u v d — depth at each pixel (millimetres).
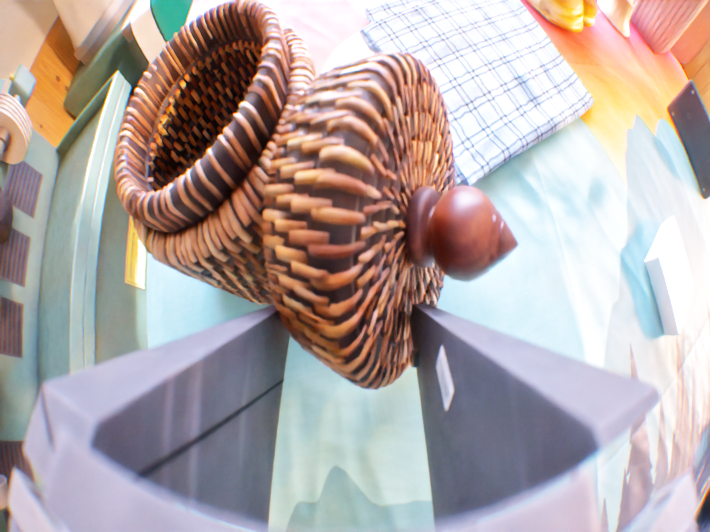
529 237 180
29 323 264
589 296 166
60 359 272
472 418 50
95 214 339
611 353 154
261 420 71
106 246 406
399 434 159
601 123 200
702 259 153
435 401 77
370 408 164
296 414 165
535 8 235
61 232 341
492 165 184
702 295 144
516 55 215
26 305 260
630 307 159
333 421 163
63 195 368
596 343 158
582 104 198
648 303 157
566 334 162
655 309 154
